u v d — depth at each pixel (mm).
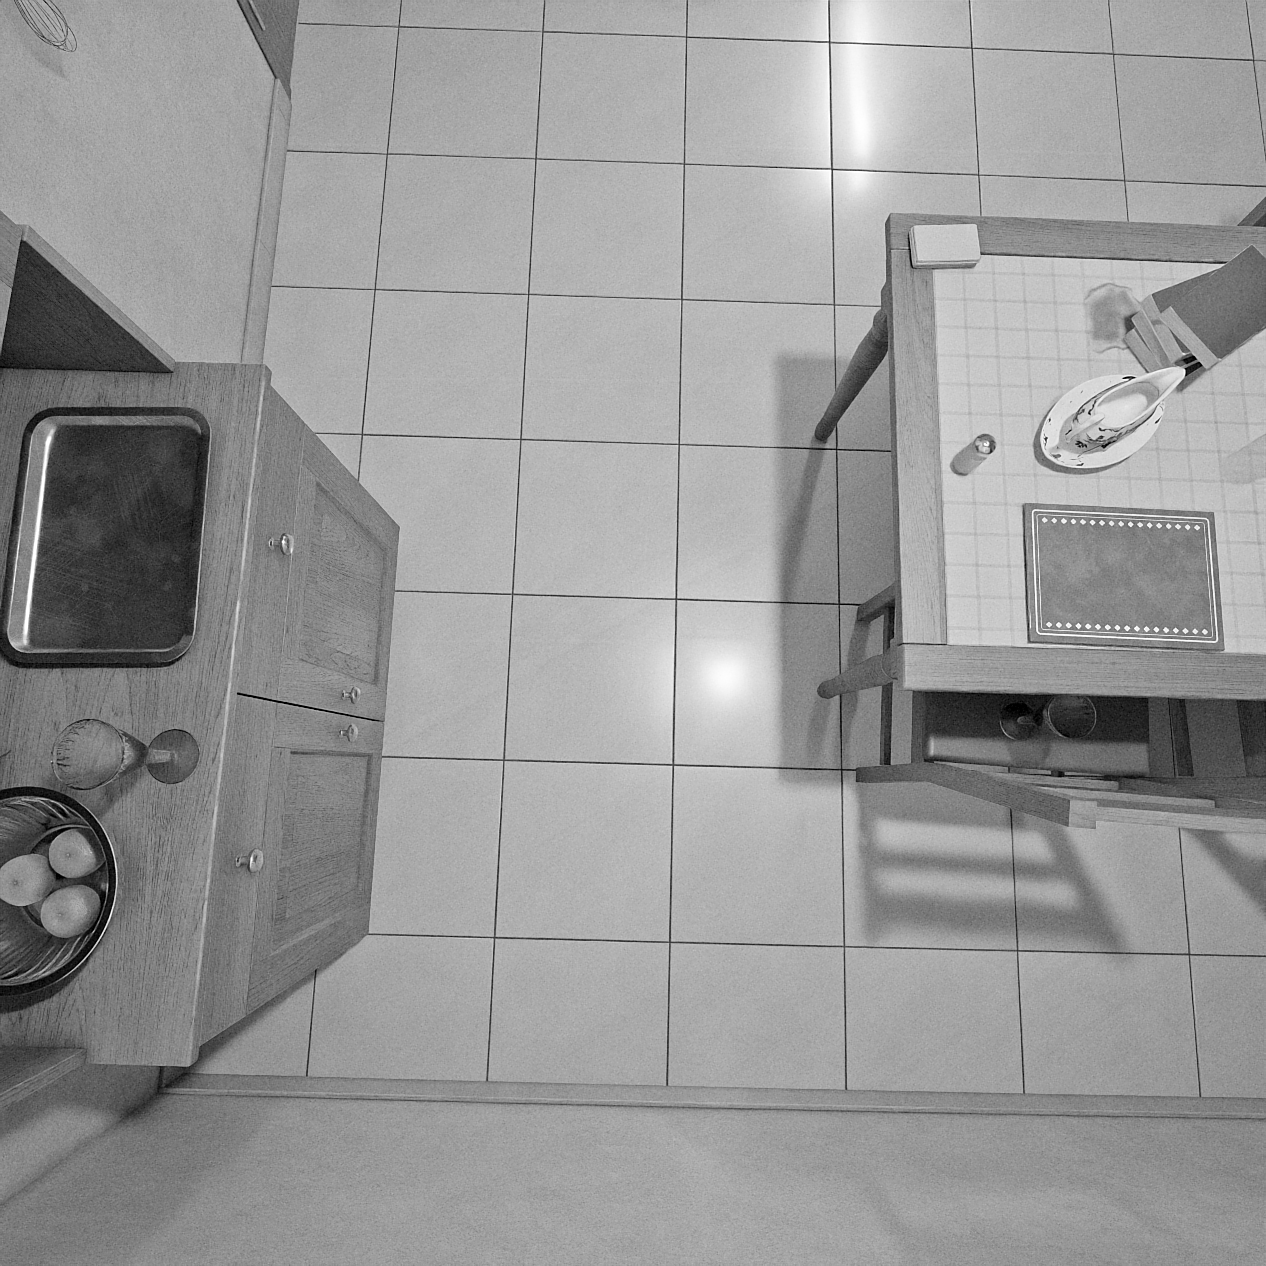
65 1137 1426
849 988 1855
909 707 1964
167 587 1112
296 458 1318
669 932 1872
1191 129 2243
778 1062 1826
